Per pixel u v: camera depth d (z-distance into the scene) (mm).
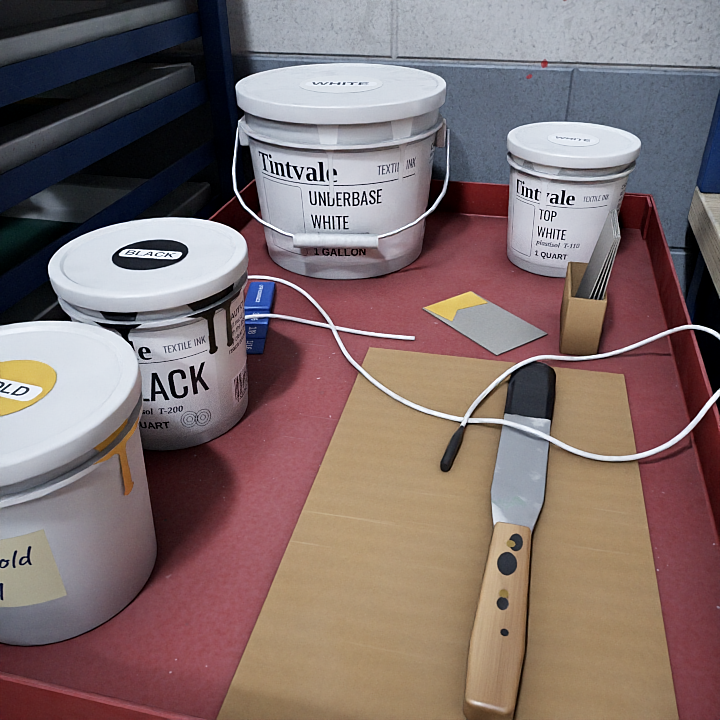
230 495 447
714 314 755
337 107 599
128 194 696
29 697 301
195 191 864
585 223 671
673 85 760
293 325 630
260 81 698
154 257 455
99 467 323
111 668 346
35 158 562
